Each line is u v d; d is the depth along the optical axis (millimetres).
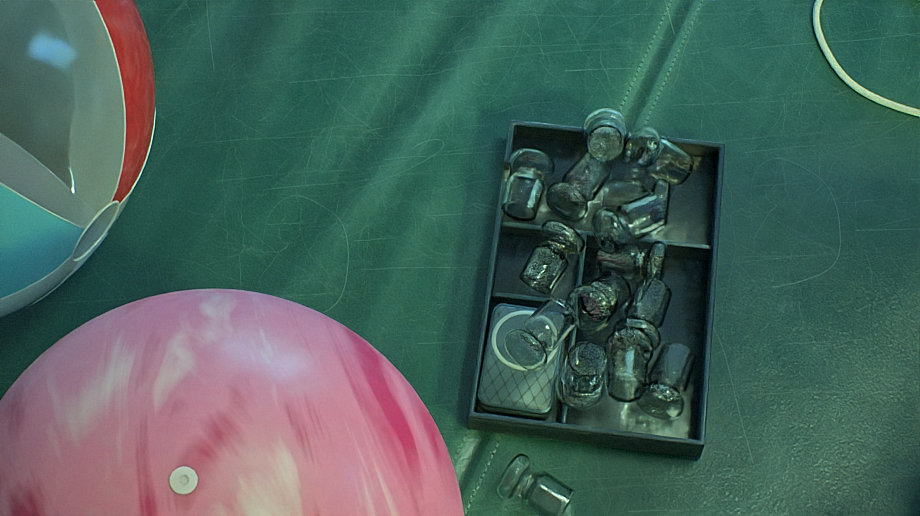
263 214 1262
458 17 1353
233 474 848
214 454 851
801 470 1155
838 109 1301
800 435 1168
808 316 1213
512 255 1228
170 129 1299
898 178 1270
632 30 1337
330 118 1302
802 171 1273
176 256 1245
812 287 1224
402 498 894
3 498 877
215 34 1342
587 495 1148
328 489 863
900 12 1344
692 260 1229
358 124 1301
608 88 1310
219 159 1286
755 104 1302
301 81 1318
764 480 1152
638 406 1173
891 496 1145
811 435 1168
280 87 1315
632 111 1302
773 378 1189
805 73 1316
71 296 1230
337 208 1265
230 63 1331
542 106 1304
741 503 1144
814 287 1224
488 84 1314
